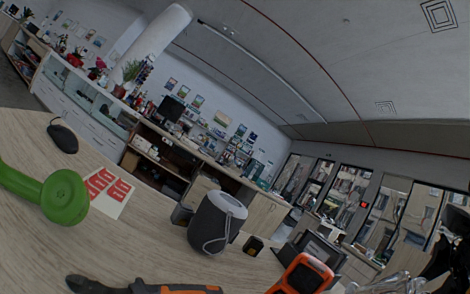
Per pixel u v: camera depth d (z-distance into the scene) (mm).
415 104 1763
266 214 2544
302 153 7941
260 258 344
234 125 8272
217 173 2900
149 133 2492
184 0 2964
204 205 260
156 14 3989
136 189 321
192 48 5628
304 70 3630
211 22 3592
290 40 2937
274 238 3250
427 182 1985
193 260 221
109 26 3645
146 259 162
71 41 3115
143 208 275
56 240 76
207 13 3259
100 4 3204
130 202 260
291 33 2718
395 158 3222
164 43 3431
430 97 1315
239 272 249
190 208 316
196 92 7556
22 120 118
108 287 78
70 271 64
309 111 5410
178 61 7094
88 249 106
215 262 247
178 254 215
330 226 3133
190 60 6897
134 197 286
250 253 336
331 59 2698
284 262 353
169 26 3185
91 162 263
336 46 2297
